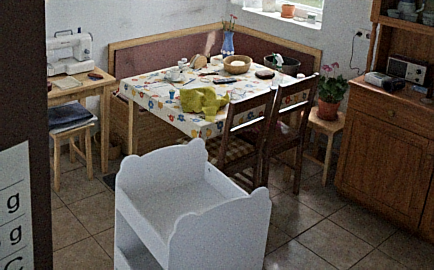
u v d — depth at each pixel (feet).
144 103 9.571
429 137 7.973
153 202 6.135
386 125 8.671
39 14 0.315
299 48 11.678
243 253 5.434
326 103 10.214
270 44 12.381
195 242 5.030
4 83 0.305
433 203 7.990
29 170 0.334
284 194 10.039
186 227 4.913
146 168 6.155
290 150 10.245
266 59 11.615
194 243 5.027
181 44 12.954
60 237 8.835
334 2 10.795
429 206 8.058
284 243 8.560
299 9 12.217
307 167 11.037
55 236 8.861
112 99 11.965
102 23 11.639
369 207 9.340
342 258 8.101
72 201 9.923
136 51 12.160
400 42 9.492
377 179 8.936
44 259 0.363
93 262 8.200
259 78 10.271
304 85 9.088
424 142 8.059
